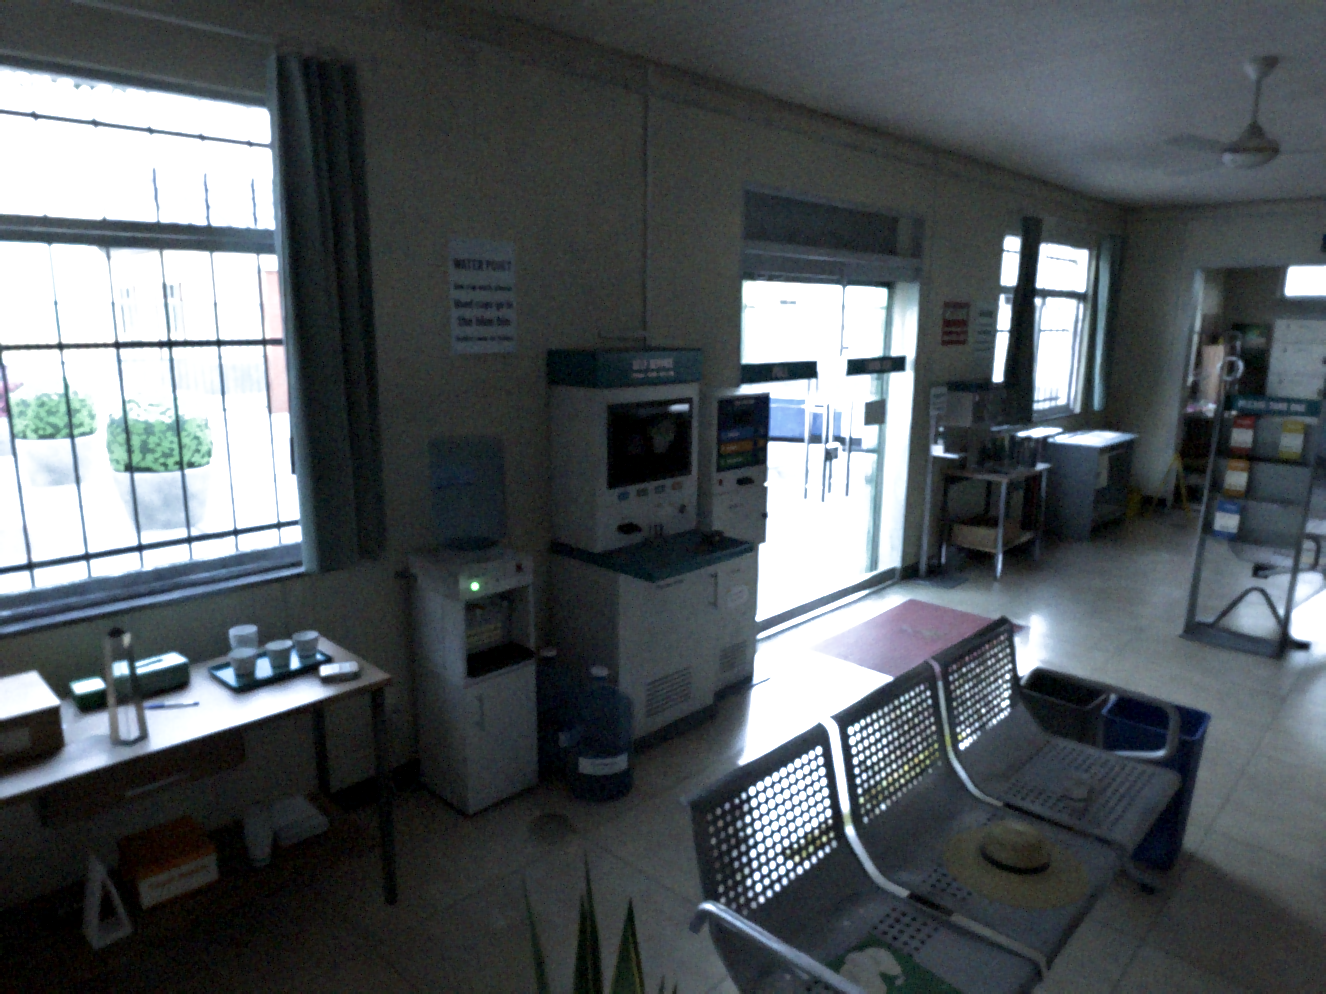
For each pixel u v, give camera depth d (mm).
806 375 4968
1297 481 4708
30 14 2191
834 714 2249
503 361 3413
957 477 6351
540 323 3514
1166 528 7696
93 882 2208
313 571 2782
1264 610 5525
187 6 2445
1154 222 8238
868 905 2723
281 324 2684
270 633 2899
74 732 2180
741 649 4337
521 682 3243
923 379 5894
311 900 2716
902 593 5821
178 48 2446
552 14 3133
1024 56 3560
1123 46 3398
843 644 4894
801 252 4698
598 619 3552
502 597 3187
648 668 3641
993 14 3070
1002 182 6325
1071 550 6935
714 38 3393
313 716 2891
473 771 3141
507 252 3346
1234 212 7780
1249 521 4846
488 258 3289
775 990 1811
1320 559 5079
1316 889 2793
